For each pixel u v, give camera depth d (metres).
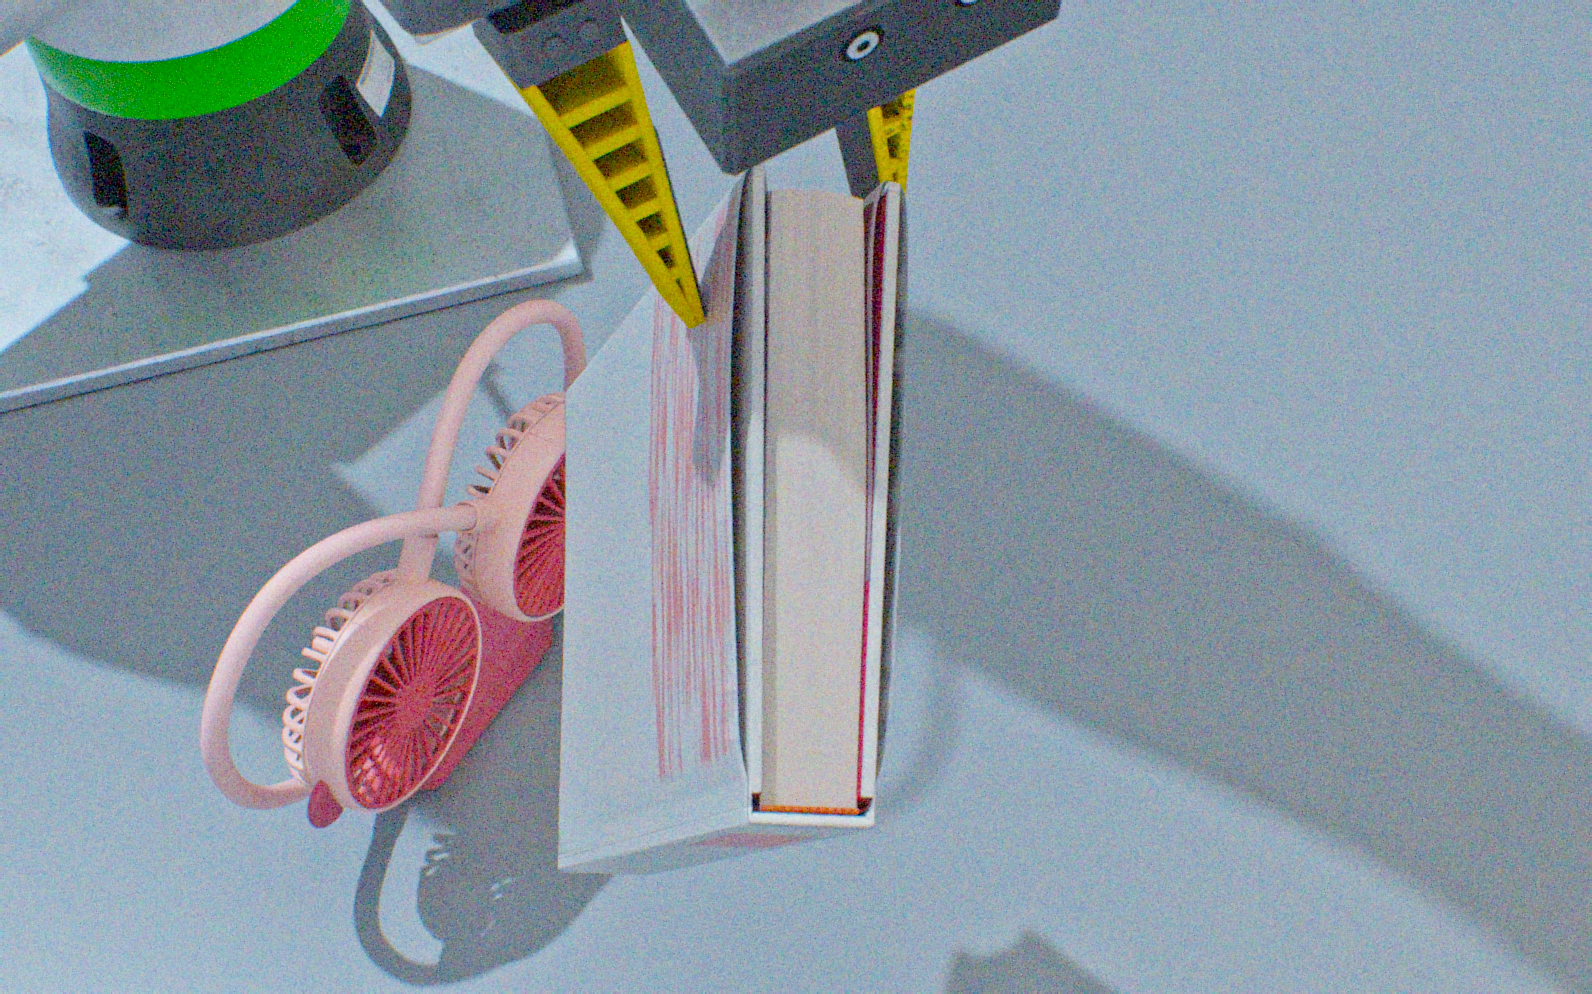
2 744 0.887
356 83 1.019
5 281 1.019
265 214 1.011
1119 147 1.027
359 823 0.853
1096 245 0.993
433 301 0.997
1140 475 0.918
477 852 0.841
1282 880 0.808
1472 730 0.837
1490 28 1.050
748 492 0.481
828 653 0.479
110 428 0.978
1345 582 0.879
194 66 0.957
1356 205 0.994
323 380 0.984
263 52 0.968
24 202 1.048
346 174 1.023
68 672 0.905
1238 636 0.869
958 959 0.800
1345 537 0.892
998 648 0.874
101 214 1.025
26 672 0.906
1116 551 0.897
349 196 1.029
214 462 0.962
